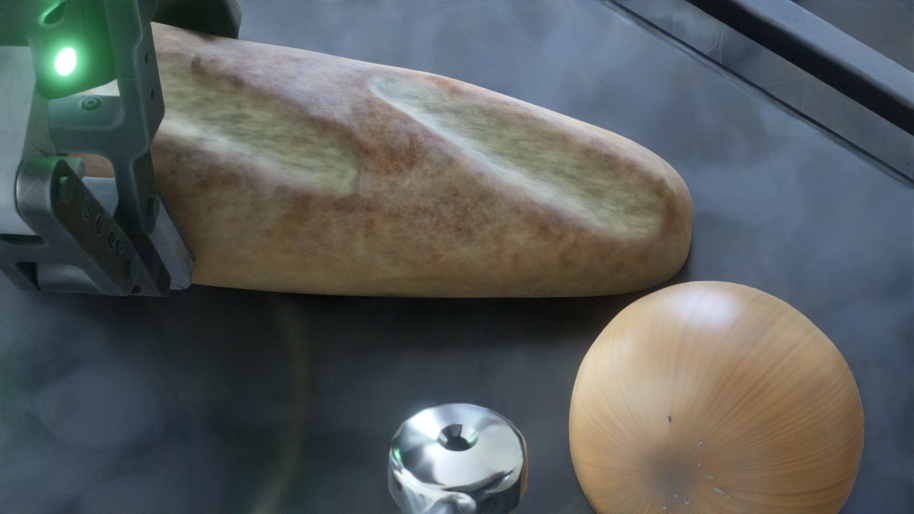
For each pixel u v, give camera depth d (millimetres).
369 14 622
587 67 610
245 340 585
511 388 574
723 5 620
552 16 617
